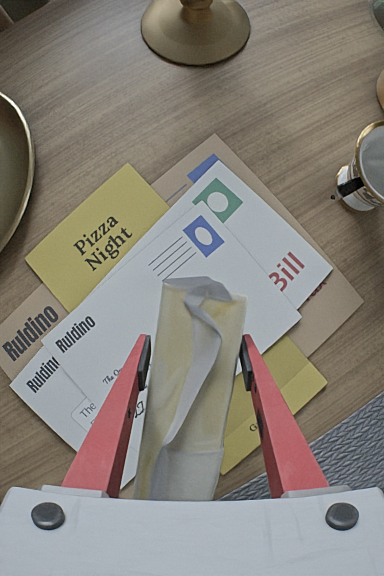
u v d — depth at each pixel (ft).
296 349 0.931
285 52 0.966
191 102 0.954
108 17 0.959
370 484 0.924
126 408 0.421
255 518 0.210
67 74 0.950
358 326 0.945
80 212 0.930
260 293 0.925
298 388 0.928
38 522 0.192
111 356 0.913
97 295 0.917
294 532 0.197
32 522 0.197
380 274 0.950
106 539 0.192
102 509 0.214
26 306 0.922
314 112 0.961
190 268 0.924
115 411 0.415
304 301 0.938
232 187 0.935
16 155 0.930
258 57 0.963
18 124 0.914
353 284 0.948
